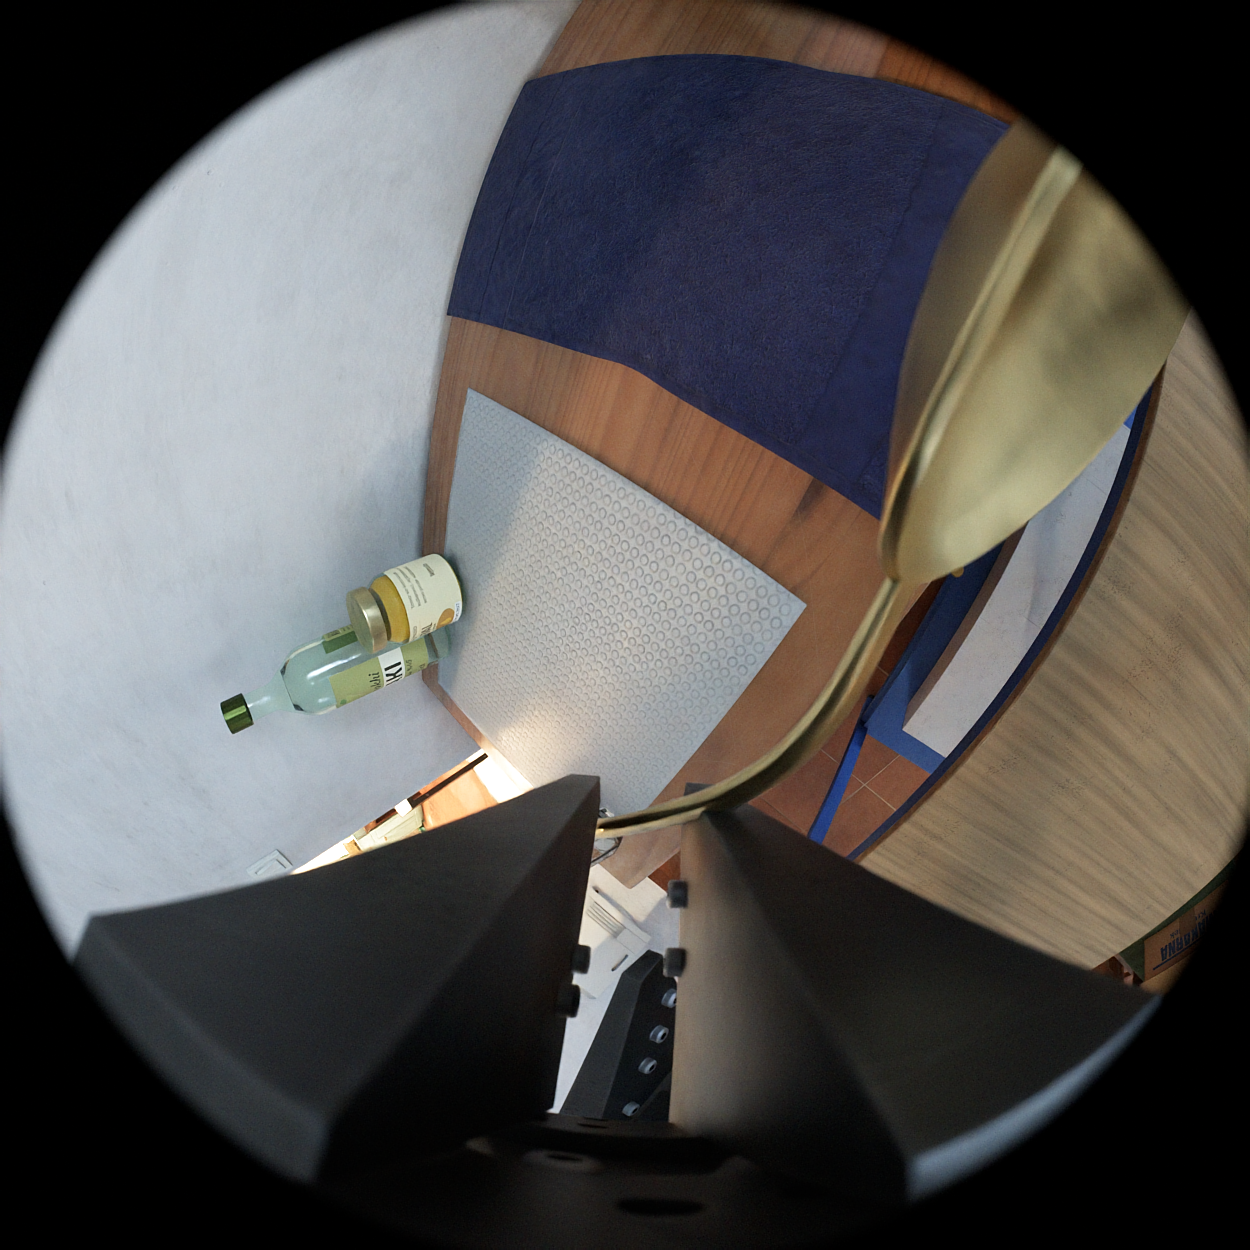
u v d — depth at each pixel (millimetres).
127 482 165
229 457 244
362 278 236
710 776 338
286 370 242
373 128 127
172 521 222
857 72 64
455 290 295
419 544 500
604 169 179
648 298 213
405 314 293
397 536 464
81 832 177
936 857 318
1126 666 168
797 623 248
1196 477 89
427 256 264
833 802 774
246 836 474
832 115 94
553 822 55
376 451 372
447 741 854
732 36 75
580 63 127
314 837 637
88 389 92
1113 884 184
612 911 1703
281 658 410
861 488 193
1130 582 154
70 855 154
